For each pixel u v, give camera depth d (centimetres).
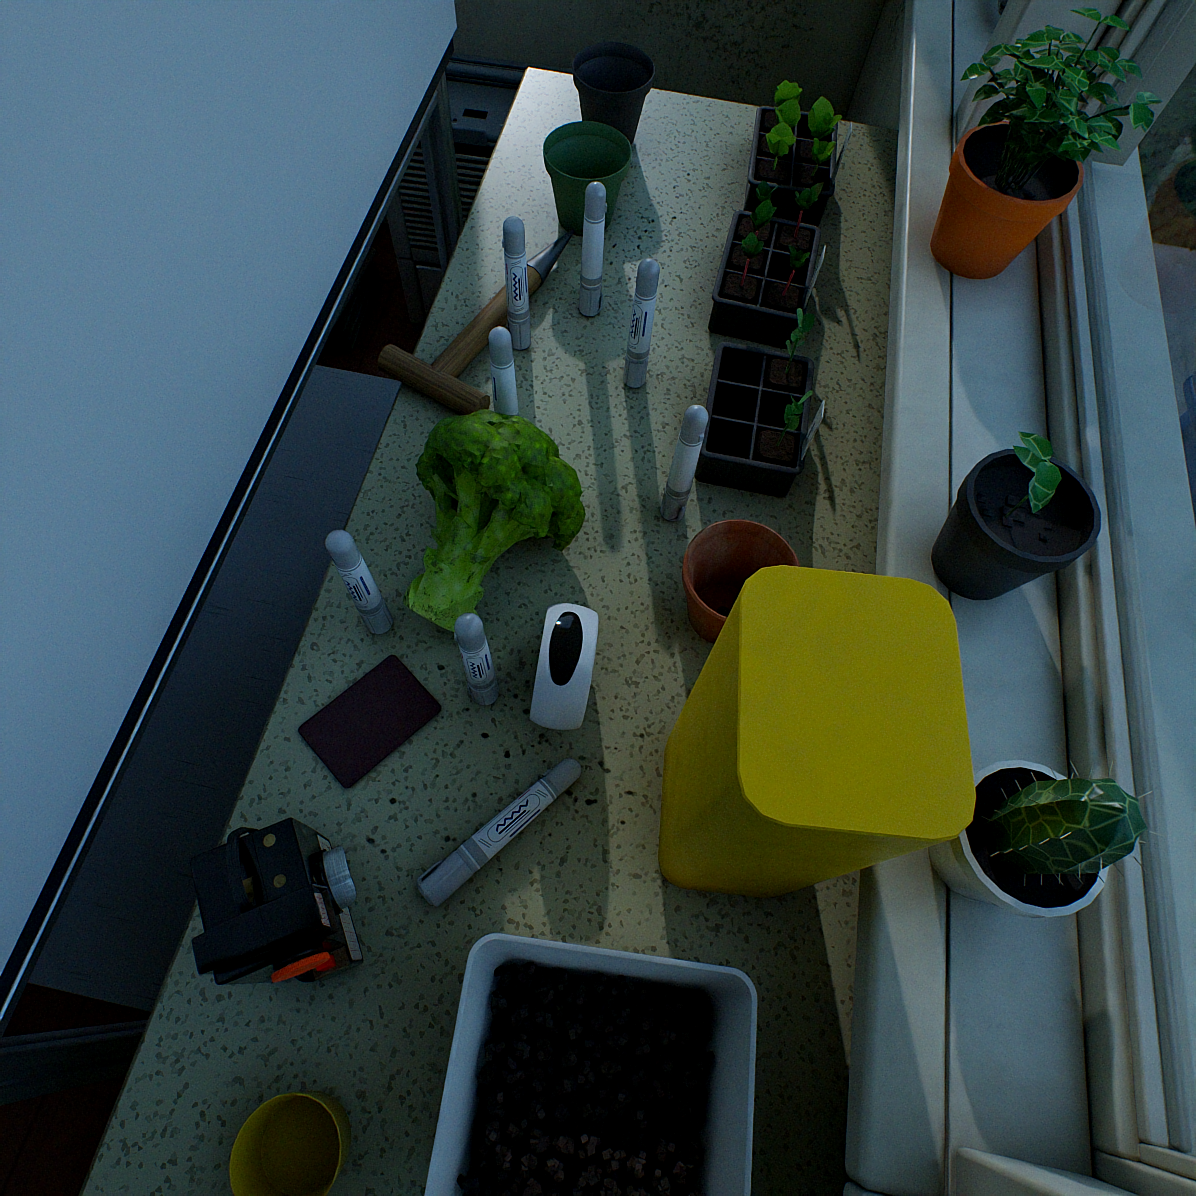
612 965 48.5
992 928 45.5
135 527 49.5
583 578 67.6
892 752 33.3
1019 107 58.5
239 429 59.3
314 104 60.5
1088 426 58.0
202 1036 51.9
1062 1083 42.3
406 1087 51.1
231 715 115.1
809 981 54.8
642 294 66.2
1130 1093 40.5
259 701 116.1
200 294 51.3
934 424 61.2
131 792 109.8
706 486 72.2
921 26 84.2
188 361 51.5
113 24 39.8
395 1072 51.5
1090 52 56.2
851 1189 41.1
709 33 141.3
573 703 55.3
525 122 93.2
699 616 61.3
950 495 58.7
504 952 49.2
